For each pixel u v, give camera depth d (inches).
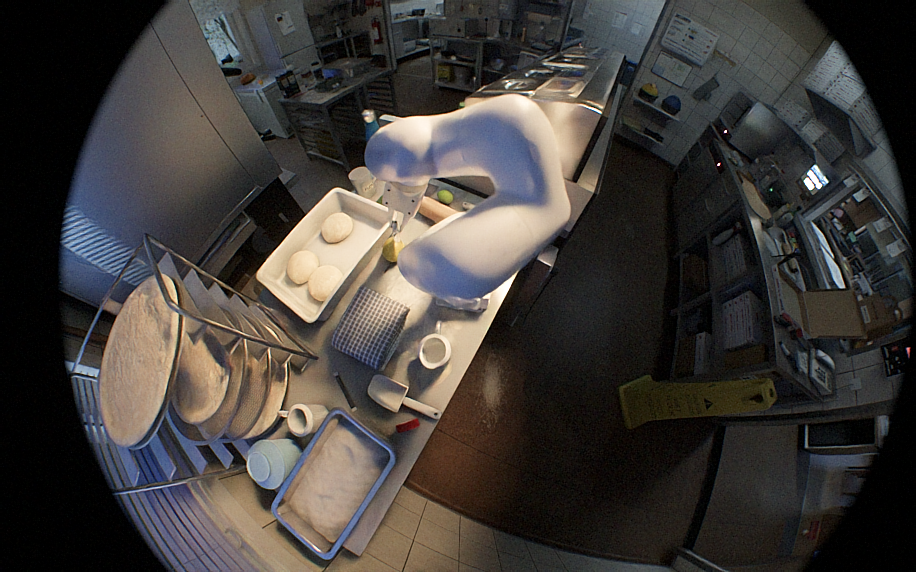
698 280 60.57
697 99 71.64
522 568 25.20
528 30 82.84
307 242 25.94
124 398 5.02
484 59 100.45
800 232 35.67
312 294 22.05
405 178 10.56
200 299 11.84
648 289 68.86
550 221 8.66
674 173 105.32
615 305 65.18
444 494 41.30
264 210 33.10
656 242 78.62
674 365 51.90
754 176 51.46
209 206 22.81
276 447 13.47
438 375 21.42
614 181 91.81
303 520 11.99
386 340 19.80
